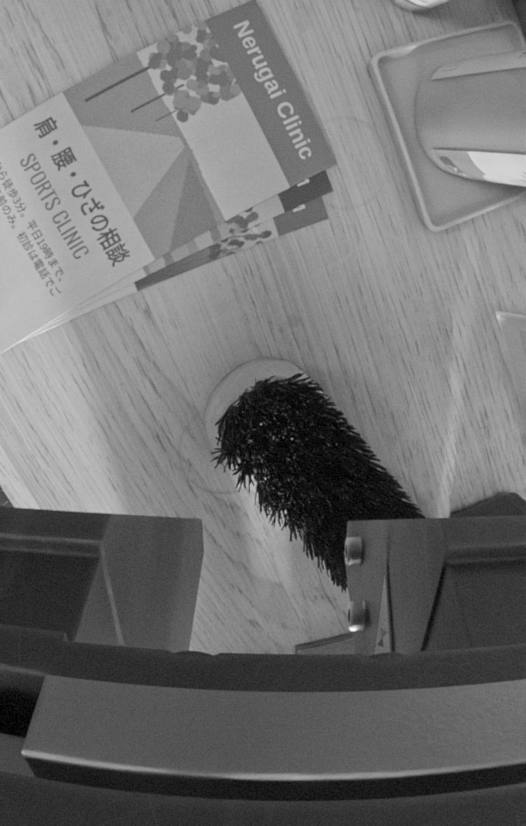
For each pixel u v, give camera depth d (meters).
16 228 0.296
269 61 0.293
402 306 0.363
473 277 0.366
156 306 0.331
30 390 0.331
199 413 0.358
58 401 0.337
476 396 0.397
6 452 0.340
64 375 0.333
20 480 0.348
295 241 0.335
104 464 0.356
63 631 0.056
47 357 0.327
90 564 0.064
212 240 0.323
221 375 0.353
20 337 0.317
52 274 0.309
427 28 0.305
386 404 0.384
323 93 0.308
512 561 0.063
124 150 0.295
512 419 0.411
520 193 0.339
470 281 0.367
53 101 0.278
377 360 0.372
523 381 0.359
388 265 0.352
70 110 0.281
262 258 0.335
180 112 0.294
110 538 0.068
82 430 0.346
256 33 0.286
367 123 0.319
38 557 0.065
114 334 0.331
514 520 0.066
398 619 0.086
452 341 0.379
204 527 0.386
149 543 0.090
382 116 0.319
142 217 0.309
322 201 0.329
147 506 0.372
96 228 0.306
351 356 0.367
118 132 0.291
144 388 0.346
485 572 0.062
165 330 0.337
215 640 0.422
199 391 0.354
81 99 0.280
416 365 0.379
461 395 0.394
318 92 0.308
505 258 0.367
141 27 0.276
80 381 0.336
